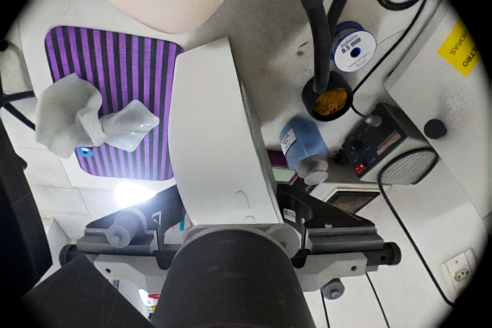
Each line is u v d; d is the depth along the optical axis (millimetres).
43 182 1593
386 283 498
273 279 67
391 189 524
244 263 71
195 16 191
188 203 172
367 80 326
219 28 250
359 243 113
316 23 178
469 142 197
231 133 167
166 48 259
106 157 387
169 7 178
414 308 417
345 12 248
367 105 365
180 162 171
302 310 62
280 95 332
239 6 234
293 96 336
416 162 351
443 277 374
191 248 86
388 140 327
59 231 2128
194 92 203
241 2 231
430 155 342
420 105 254
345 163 453
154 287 96
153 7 176
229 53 227
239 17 243
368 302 536
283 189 185
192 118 182
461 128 206
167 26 195
